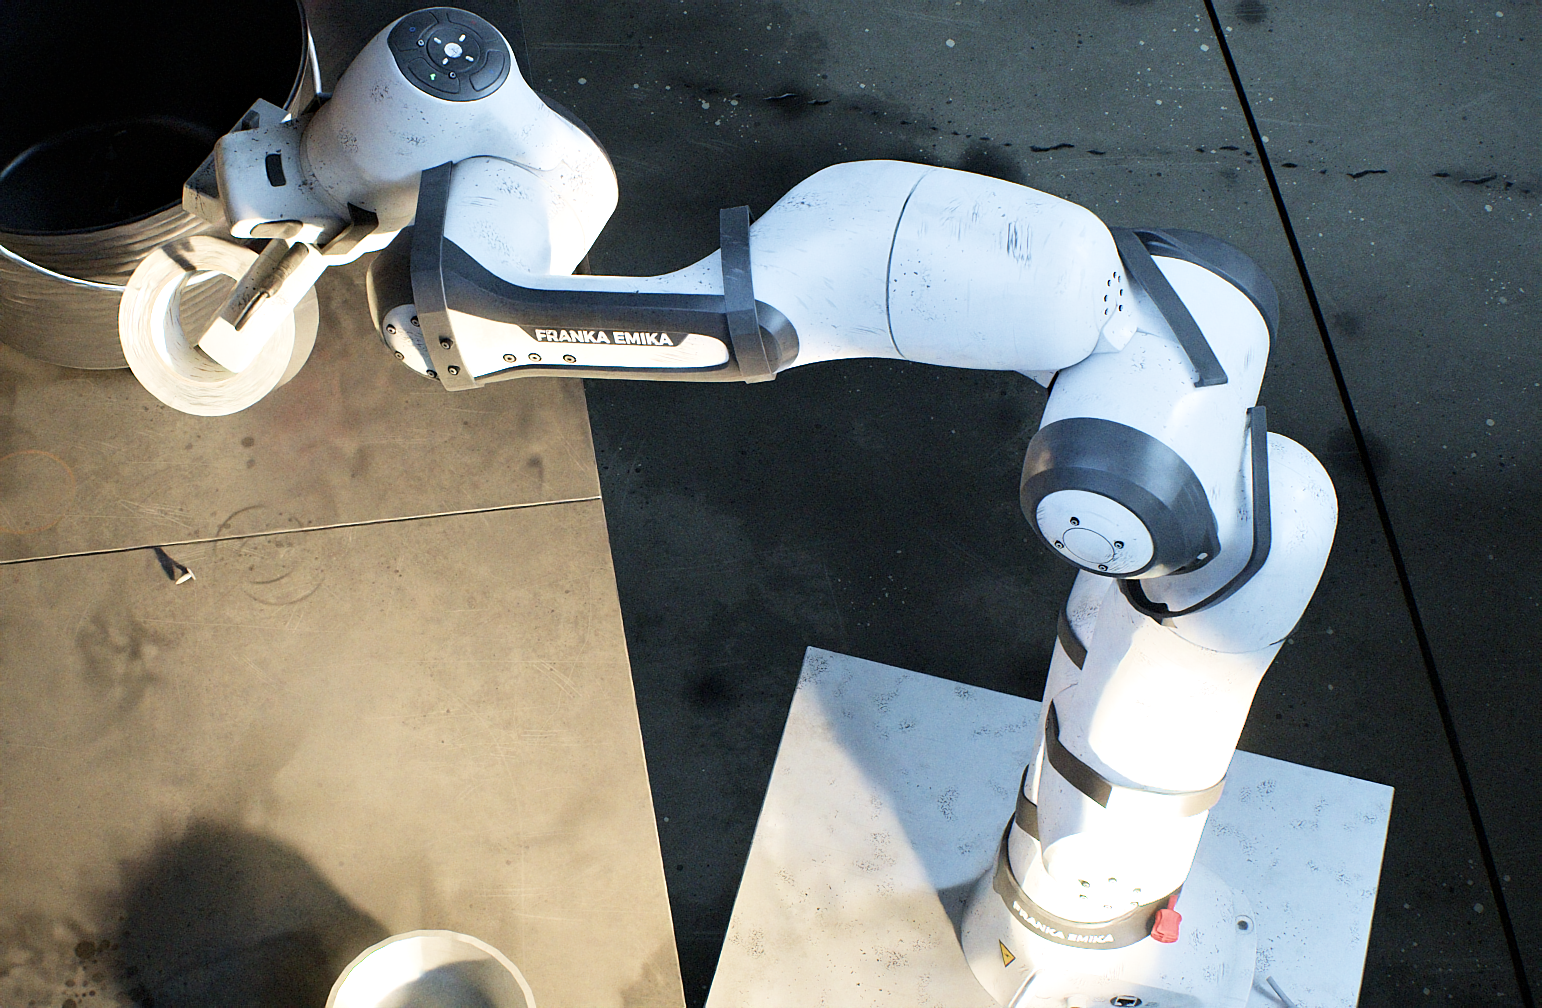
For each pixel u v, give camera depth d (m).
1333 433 3.286
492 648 2.096
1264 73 3.577
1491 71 3.588
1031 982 2.085
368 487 2.168
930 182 1.595
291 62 2.162
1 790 2.034
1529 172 3.499
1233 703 1.760
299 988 1.955
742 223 1.623
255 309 1.787
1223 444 1.584
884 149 3.503
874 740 2.263
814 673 2.295
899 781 2.244
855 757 2.255
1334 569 3.189
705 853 3.007
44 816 2.023
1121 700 1.773
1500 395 3.317
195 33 2.268
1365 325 3.369
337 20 2.415
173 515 2.155
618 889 1.995
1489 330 3.367
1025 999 2.109
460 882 1.998
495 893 1.994
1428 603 3.165
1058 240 1.555
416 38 1.673
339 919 1.983
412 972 1.942
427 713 2.068
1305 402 3.309
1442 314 3.379
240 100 2.286
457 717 2.066
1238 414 1.595
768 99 3.544
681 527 3.217
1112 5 3.635
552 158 1.707
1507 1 3.655
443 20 1.684
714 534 3.212
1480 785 3.044
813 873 2.203
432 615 2.110
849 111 3.535
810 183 1.627
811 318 1.609
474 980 1.939
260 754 2.050
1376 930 2.955
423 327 1.665
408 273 1.665
